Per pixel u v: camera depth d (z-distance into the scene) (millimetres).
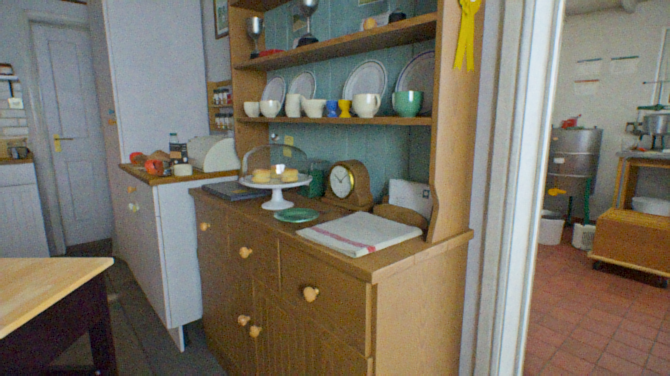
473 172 1023
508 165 928
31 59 2752
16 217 2400
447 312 1030
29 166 2404
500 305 995
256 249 1201
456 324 1080
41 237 2502
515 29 871
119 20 2036
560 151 3259
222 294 1513
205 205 1530
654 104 3267
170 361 1720
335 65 1383
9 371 578
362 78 1261
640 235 2473
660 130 3096
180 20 2248
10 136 2745
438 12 819
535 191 1006
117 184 2387
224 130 2145
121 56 2068
